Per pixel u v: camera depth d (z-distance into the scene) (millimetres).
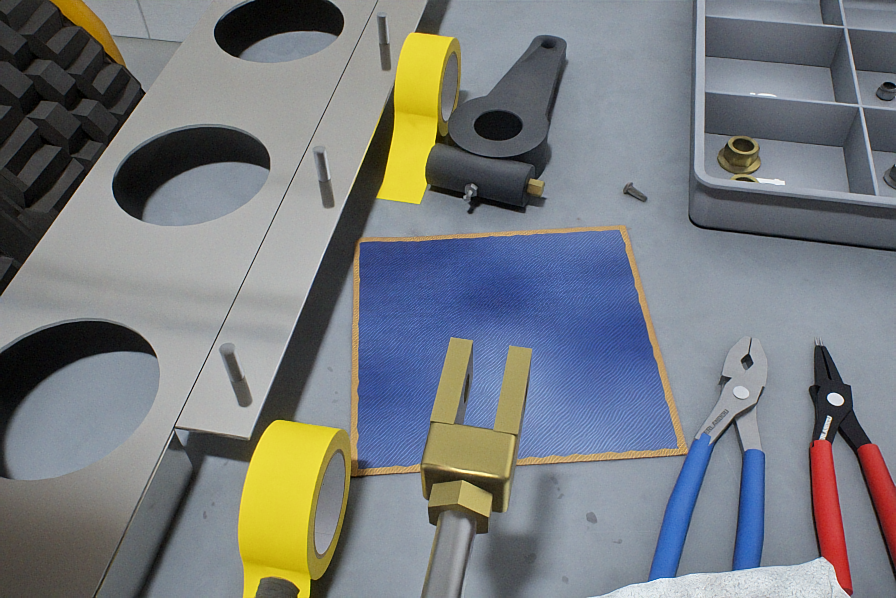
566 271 623
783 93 758
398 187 688
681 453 522
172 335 529
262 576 444
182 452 499
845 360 568
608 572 475
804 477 512
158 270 565
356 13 770
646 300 606
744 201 623
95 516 449
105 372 572
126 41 2492
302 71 712
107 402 556
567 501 504
